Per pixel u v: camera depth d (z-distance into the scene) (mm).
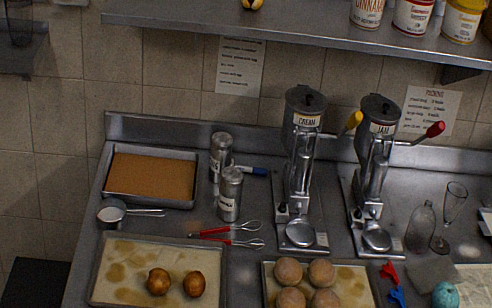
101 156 1755
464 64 1456
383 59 1744
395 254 1566
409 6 1451
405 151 1885
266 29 1397
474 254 1622
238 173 1559
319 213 1661
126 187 1639
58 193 1953
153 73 1741
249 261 1496
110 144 1809
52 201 1969
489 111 1845
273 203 1689
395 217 1710
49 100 1772
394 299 1449
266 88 1780
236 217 1605
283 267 1426
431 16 1640
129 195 1583
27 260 2005
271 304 1388
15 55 1536
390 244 1575
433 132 1431
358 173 1739
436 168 1924
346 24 1492
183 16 1395
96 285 1360
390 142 1591
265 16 1459
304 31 1418
